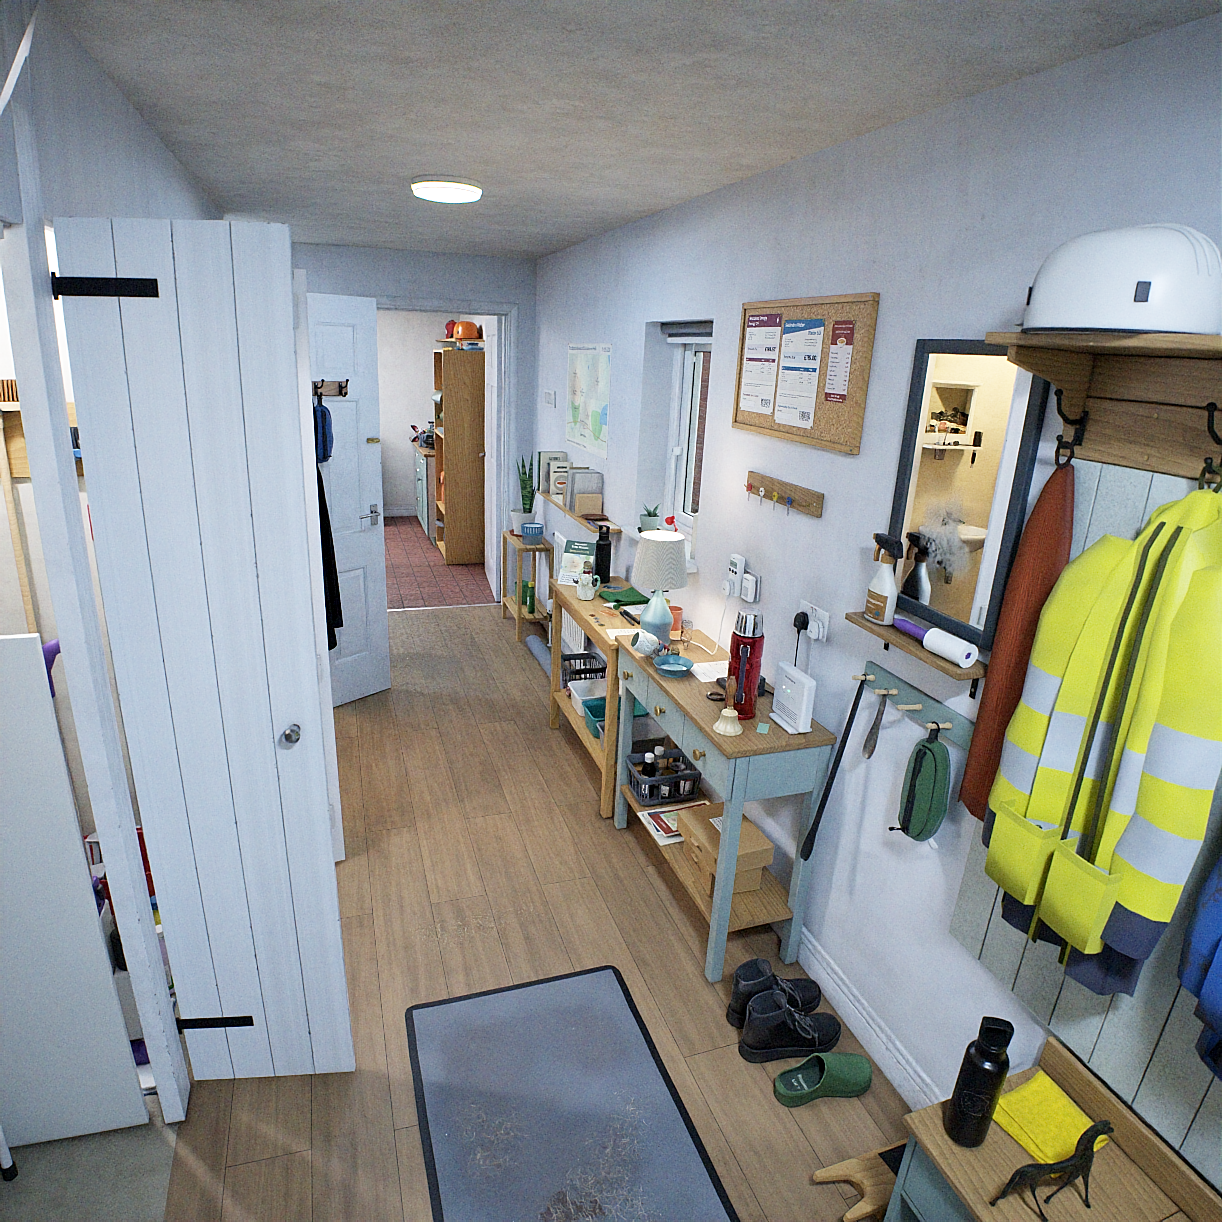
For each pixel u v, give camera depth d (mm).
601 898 2644
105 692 1479
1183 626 1070
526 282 4960
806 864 2267
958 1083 1318
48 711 1407
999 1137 1341
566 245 4215
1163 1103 1254
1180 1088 1225
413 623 5182
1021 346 1265
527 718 3926
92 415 1358
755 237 2411
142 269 1298
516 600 5176
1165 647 1097
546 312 4789
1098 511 1340
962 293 1628
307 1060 1891
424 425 8189
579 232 3737
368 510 3809
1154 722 1120
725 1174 1726
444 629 5101
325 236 4176
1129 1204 1215
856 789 2096
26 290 1189
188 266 1309
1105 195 1293
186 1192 1603
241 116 1944
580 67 1545
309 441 2282
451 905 2570
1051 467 1450
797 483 2284
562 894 2654
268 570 1497
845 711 2126
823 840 2260
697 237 2789
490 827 3011
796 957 2385
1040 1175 1171
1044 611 1319
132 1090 1709
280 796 1657
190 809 1629
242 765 1616
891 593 1815
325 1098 1857
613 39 1394
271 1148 1721
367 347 3590
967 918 1694
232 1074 1871
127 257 1288
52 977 1565
